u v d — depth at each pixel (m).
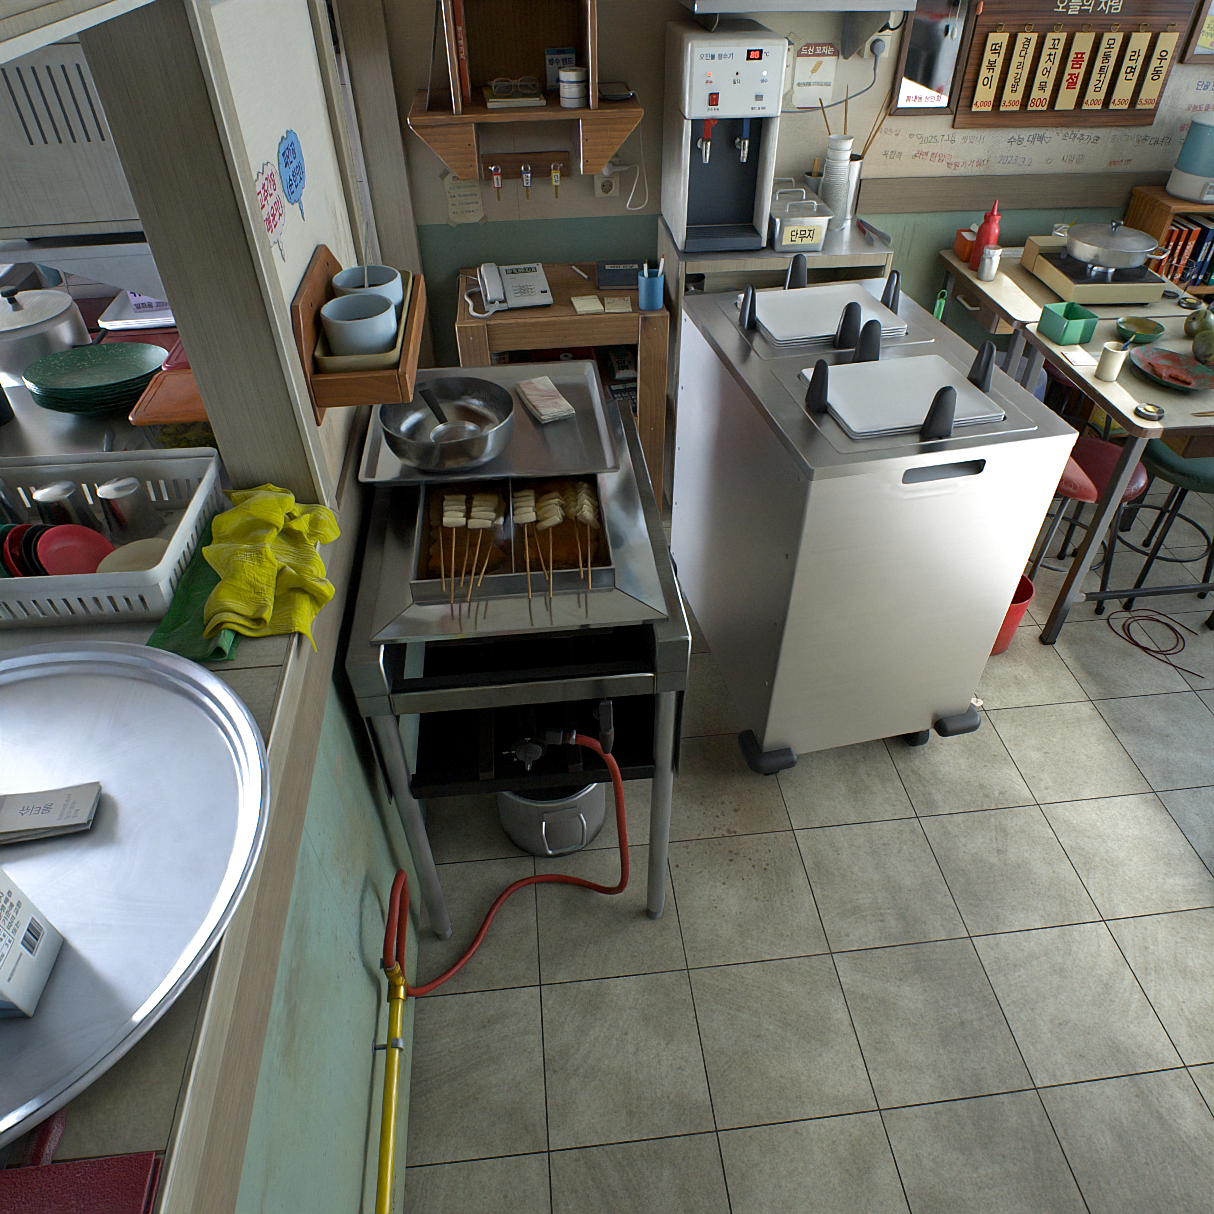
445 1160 1.476
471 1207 1.423
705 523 2.080
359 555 1.503
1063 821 1.983
